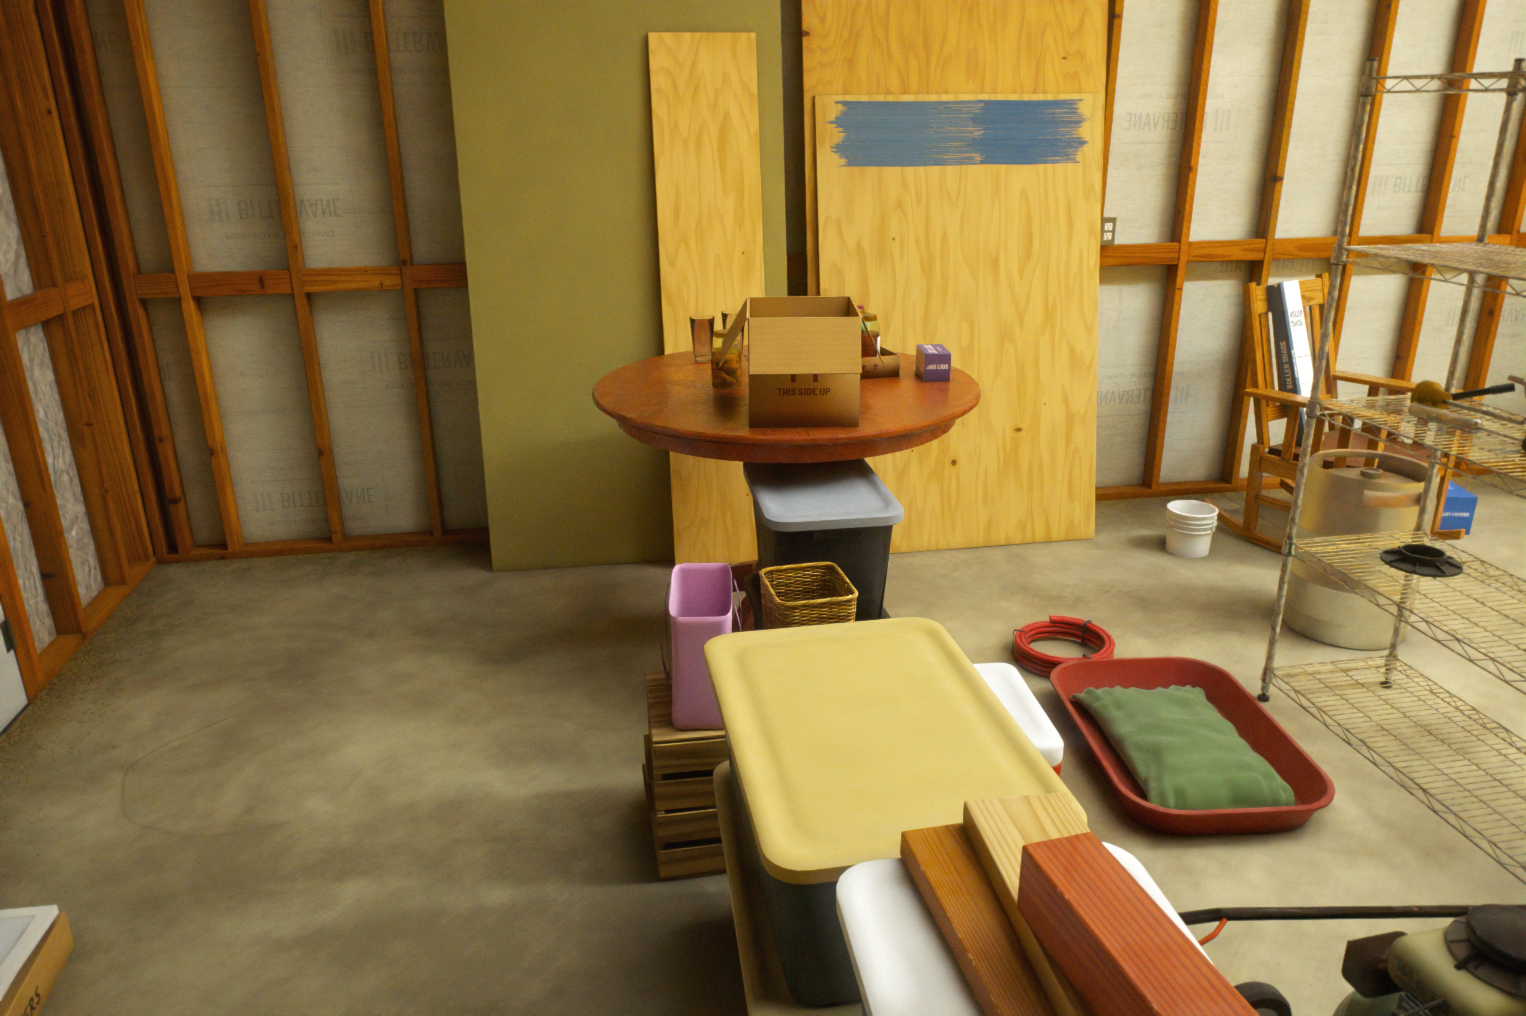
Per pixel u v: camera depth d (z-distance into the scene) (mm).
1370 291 5023
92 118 3868
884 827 1685
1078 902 1117
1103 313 4844
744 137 4108
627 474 4335
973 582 4208
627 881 2594
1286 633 3780
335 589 4195
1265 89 4621
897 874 1415
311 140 4087
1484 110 4815
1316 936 2404
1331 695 3167
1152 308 4874
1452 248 2853
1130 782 2948
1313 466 3649
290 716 3315
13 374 3457
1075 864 1173
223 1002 2251
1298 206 4824
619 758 3086
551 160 4044
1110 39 4372
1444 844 2698
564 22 3953
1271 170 4698
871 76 4159
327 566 4409
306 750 3138
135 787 2973
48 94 3780
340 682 3511
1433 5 4618
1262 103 4639
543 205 4072
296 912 2503
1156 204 4714
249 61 3966
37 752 3140
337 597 4126
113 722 3291
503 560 4326
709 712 2495
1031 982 1183
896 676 2131
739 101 4083
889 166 4217
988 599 4061
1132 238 4748
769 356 2852
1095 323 4458
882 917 1344
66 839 2762
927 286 4320
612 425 4285
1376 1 4572
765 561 3133
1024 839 1354
